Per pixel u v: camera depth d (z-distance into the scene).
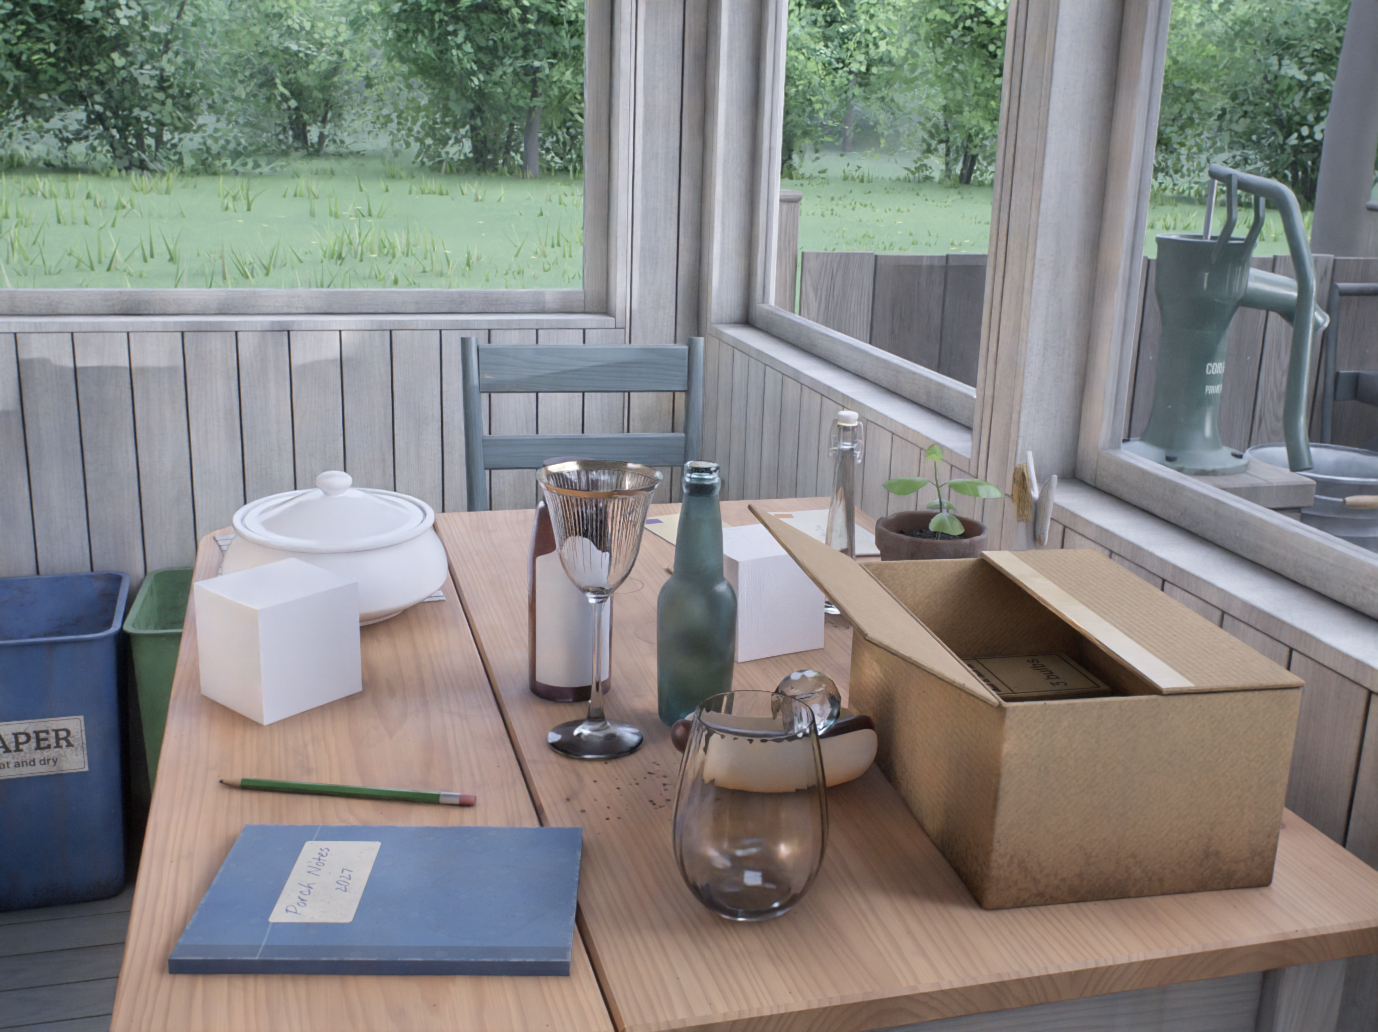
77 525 2.337
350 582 1.098
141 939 0.784
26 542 2.322
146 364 2.300
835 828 0.931
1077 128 1.359
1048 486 1.108
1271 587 1.129
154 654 2.110
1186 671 0.850
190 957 0.753
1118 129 1.354
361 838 0.880
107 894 2.203
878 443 1.774
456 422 2.463
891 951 0.794
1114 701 0.818
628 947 0.790
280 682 1.060
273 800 0.944
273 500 1.326
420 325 2.402
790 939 0.803
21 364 2.249
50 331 2.247
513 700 1.115
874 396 1.860
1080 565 1.050
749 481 2.286
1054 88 1.341
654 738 1.055
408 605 1.253
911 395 1.833
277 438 2.388
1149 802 0.841
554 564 1.081
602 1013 0.731
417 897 0.816
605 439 2.100
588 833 0.913
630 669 1.185
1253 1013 0.904
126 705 2.328
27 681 2.066
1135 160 1.339
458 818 0.927
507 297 2.496
